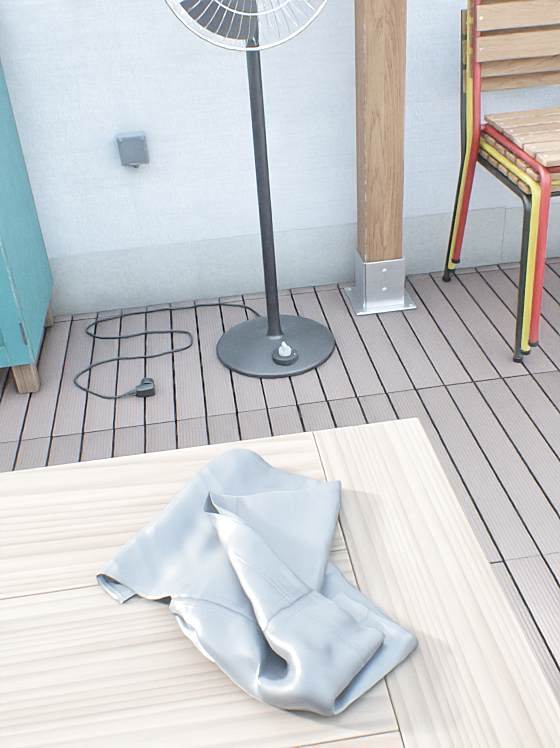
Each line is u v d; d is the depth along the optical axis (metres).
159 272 2.448
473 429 1.857
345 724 0.414
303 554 0.498
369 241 2.269
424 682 0.432
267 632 0.438
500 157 2.013
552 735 0.402
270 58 2.168
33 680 0.449
